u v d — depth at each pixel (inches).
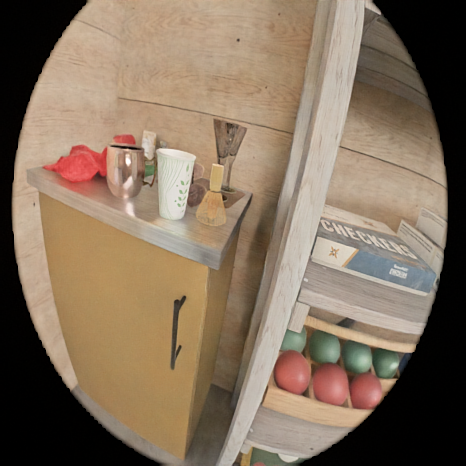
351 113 23.46
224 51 25.83
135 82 30.20
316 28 19.98
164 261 16.02
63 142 24.24
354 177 24.97
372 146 23.57
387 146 23.04
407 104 21.18
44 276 24.35
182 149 30.55
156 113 30.38
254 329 30.84
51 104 21.14
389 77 17.92
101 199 16.00
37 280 23.13
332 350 22.31
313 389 19.73
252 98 26.29
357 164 24.53
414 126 21.47
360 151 24.12
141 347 19.58
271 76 25.05
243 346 35.95
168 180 14.44
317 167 9.84
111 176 15.90
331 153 9.51
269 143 26.97
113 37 27.69
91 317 21.11
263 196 28.79
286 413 18.80
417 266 12.66
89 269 19.12
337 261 13.86
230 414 35.86
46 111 20.68
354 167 24.71
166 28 27.05
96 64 26.24
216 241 14.15
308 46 23.06
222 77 26.68
